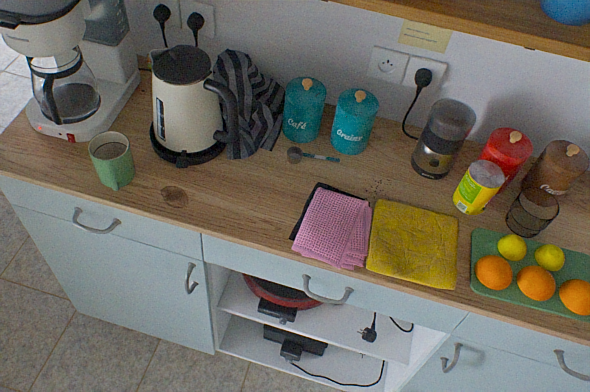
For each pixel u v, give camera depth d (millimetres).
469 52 1071
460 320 1043
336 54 1169
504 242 1035
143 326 1648
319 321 1427
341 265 995
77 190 1059
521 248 1021
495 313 968
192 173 1112
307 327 1413
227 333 1710
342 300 1052
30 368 1691
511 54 1048
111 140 1057
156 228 1104
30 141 1129
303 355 1686
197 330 1533
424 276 983
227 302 1438
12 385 1654
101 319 1716
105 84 1200
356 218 1051
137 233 1148
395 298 1048
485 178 1040
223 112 1169
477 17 809
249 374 1739
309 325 1417
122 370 1712
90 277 1442
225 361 1759
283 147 1182
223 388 1704
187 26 1213
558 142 1081
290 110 1124
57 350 1734
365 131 1125
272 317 1422
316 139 1206
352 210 1062
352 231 1031
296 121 1137
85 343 1757
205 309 1386
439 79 1130
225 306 1430
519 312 973
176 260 1199
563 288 990
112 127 1175
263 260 1080
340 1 837
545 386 1168
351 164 1167
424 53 1103
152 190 1075
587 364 1037
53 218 1210
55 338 1758
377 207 1075
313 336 1401
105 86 1196
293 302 1389
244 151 1160
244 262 1112
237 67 1116
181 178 1101
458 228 1056
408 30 1070
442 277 979
